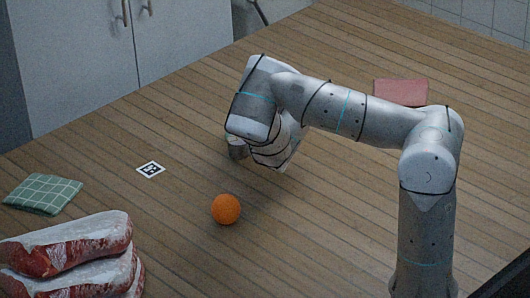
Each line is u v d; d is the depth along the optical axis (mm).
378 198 2758
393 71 3298
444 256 2348
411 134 2264
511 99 3134
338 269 2531
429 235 2301
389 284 2466
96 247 2337
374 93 3176
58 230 2387
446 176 2190
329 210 2724
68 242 2317
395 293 2433
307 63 3362
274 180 2843
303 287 2483
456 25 3533
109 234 2349
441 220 2284
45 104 3168
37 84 3119
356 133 2294
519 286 3218
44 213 2755
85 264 2368
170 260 2584
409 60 3351
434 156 2175
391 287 2451
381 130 2276
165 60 3432
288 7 3830
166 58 3432
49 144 3032
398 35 3492
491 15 4107
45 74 3125
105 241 2342
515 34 4057
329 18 3612
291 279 2508
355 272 2520
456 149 2238
